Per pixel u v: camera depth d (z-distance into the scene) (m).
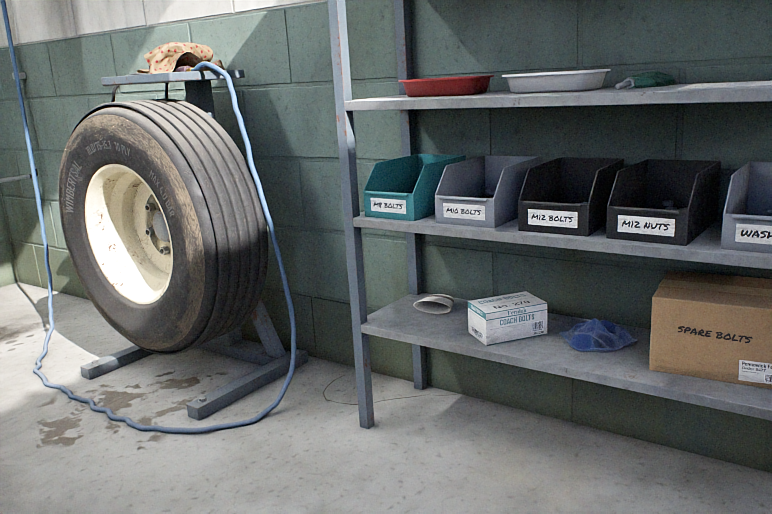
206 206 1.798
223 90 2.261
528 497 1.495
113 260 2.153
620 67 1.510
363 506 1.498
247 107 2.212
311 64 2.014
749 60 1.363
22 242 3.348
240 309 2.000
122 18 2.471
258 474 1.643
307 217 2.177
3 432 1.922
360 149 1.985
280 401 1.943
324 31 1.956
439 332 1.663
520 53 1.632
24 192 3.209
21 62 2.942
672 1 1.415
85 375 2.249
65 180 2.098
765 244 1.174
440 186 1.556
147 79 1.937
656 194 1.492
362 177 2.007
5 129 3.166
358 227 1.693
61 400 2.102
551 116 1.626
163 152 1.803
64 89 2.801
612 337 1.501
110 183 2.077
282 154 2.173
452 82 1.519
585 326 1.550
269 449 1.752
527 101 1.337
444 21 1.728
